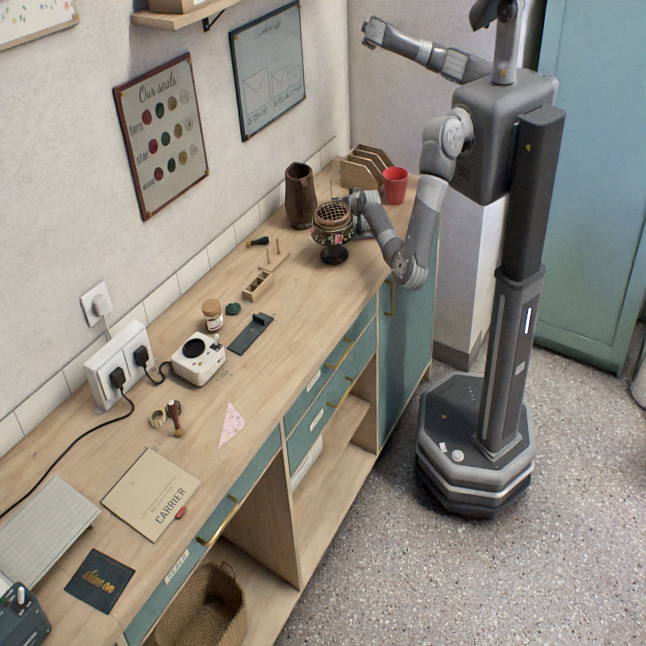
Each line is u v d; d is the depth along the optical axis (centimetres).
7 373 139.0
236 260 199.4
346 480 229.7
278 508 179.3
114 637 110.3
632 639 191.9
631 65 214.8
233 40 179.7
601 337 271.5
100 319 159.2
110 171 151.8
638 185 232.1
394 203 219.5
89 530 125.6
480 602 203.8
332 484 228.7
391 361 226.6
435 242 241.1
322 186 235.2
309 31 216.4
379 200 185.5
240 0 156.7
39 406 148.3
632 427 255.5
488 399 205.0
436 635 196.7
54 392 151.4
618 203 239.7
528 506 230.3
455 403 235.7
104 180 150.8
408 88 235.8
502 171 166.5
